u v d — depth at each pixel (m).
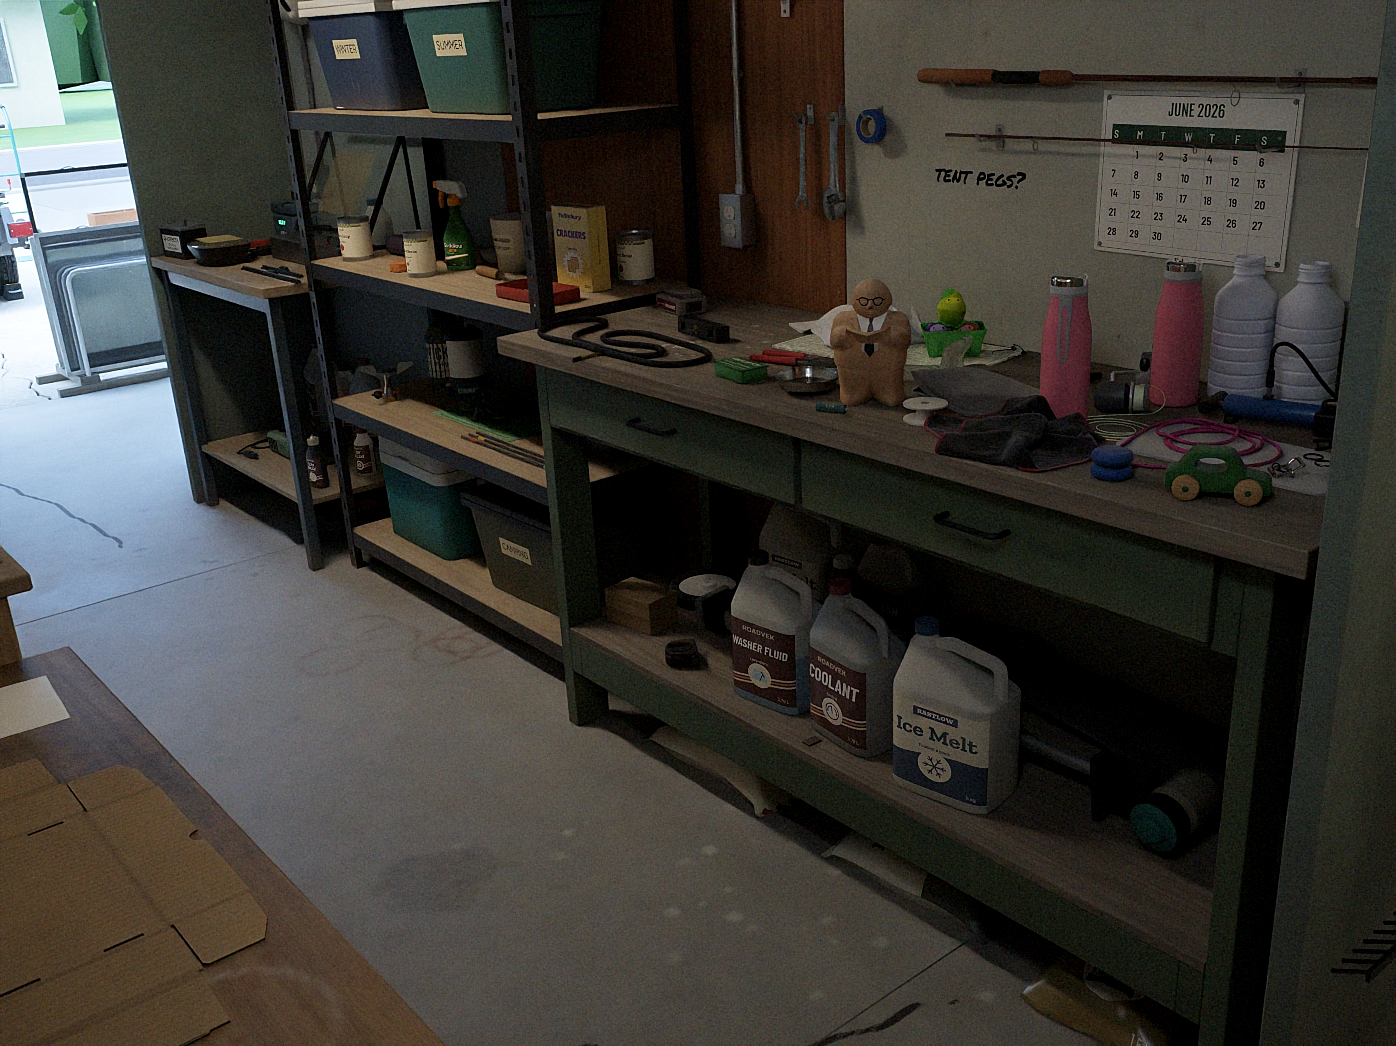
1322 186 1.961
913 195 2.563
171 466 5.125
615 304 2.980
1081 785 2.266
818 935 2.321
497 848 2.617
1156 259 2.200
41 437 5.608
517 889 2.489
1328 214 1.965
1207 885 1.995
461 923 2.403
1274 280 2.054
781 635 2.486
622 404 2.539
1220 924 1.797
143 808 1.340
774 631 2.495
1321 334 1.925
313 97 4.431
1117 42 2.152
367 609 3.746
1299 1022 1.705
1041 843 2.116
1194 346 2.016
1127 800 2.140
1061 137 2.243
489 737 3.031
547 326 2.810
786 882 2.467
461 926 2.395
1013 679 2.469
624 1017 2.154
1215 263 2.118
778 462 2.228
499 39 2.849
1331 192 1.953
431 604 3.756
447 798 2.798
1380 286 1.366
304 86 4.476
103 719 1.530
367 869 2.574
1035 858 2.079
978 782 2.172
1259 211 2.041
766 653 2.528
